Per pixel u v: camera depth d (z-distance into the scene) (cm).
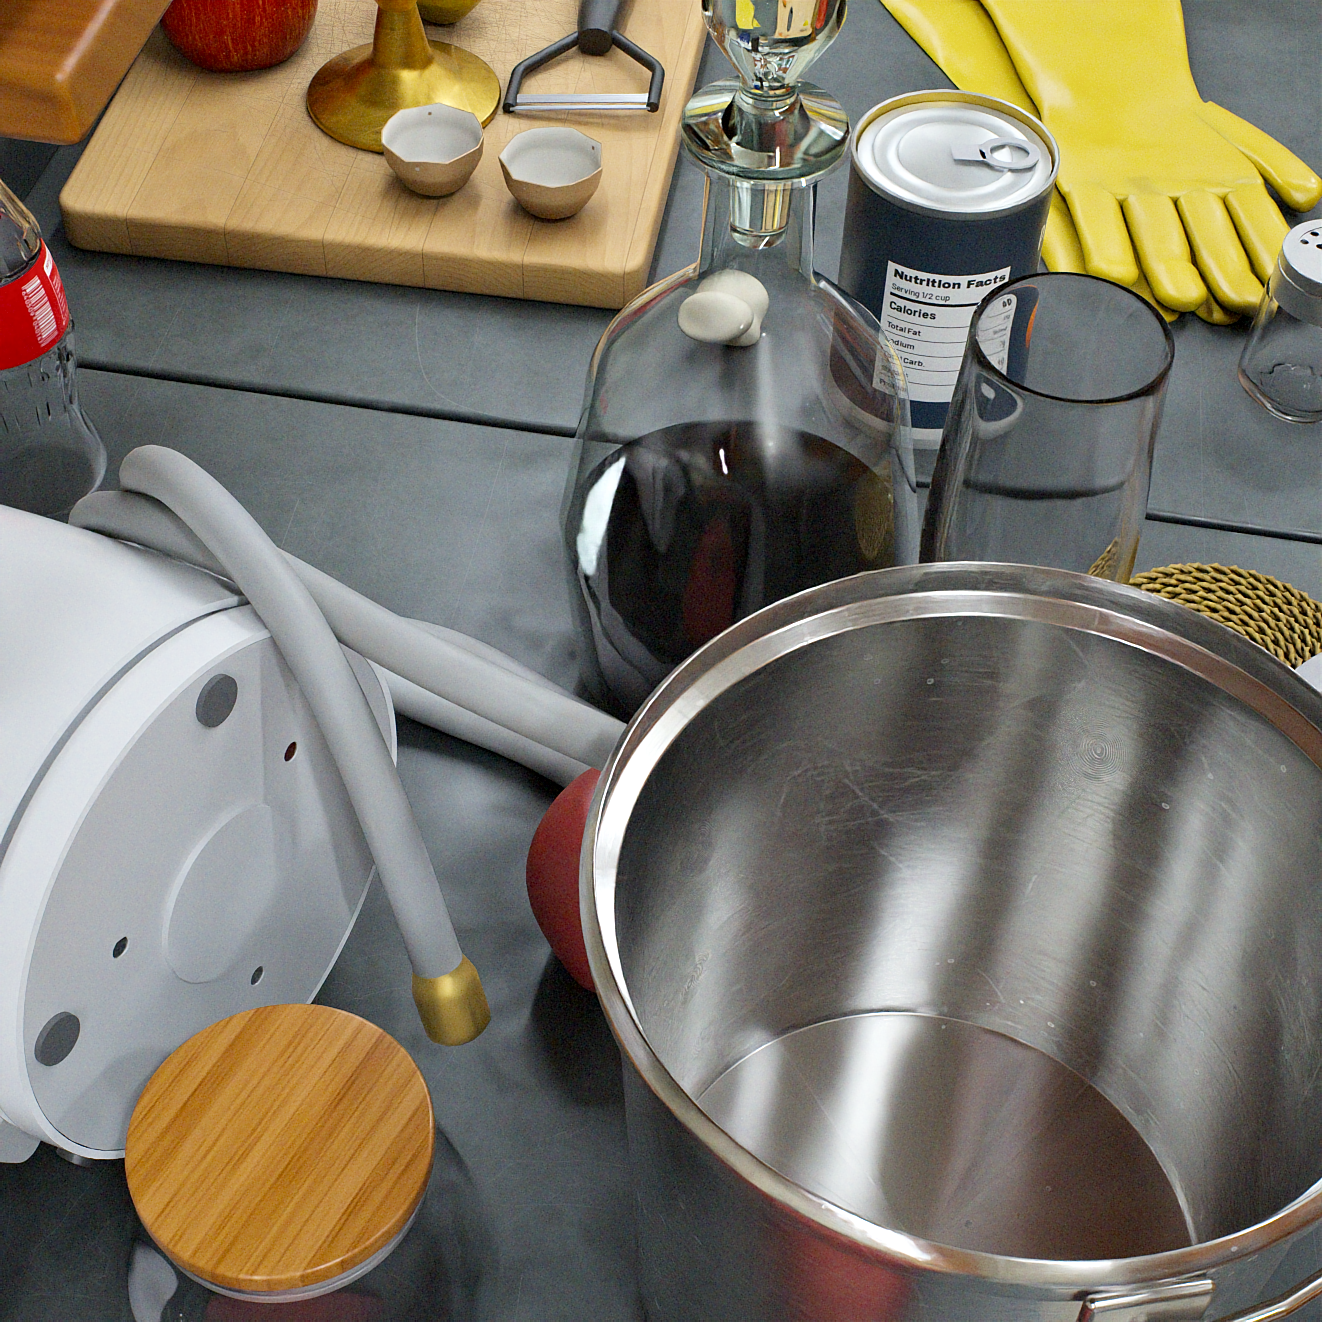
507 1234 59.9
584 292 86.7
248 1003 60.7
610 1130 62.1
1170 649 51.5
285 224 87.1
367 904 67.3
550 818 62.8
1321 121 97.7
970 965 62.5
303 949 62.5
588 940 44.3
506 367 84.8
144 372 84.4
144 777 52.2
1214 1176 58.0
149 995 55.9
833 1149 61.4
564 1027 64.4
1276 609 73.0
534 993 65.2
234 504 55.5
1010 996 62.9
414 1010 64.7
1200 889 55.0
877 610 52.2
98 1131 56.0
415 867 55.9
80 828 50.6
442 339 85.9
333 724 54.1
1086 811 56.3
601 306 87.1
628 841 48.1
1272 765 50.8
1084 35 99.0
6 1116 55.2
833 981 62.9
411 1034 64.1
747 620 50.1
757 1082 62.9
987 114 78.1
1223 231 89.8
